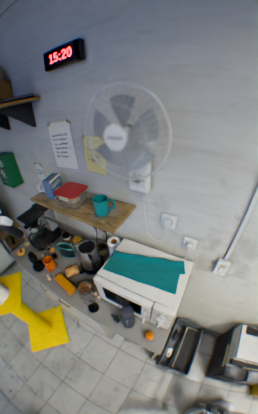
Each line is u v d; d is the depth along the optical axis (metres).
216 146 0.571
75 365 1.228
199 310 1.271
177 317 1.543
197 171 0.665
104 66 0.571
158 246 1.044
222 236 0.775
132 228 1.065
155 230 0.977
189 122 0.569
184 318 1.488
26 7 0.449
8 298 0.961
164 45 0.436
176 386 1.057
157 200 0.849
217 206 0.705
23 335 1.407
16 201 1.878
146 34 0.432
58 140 0.936
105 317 0.892
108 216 0.864
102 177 0.941
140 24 0.413
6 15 0.499
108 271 0.868
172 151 0.669
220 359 1.035
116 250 0.967
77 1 0.398
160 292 0.761
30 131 1.018
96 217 0.861
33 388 0.966
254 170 0.542
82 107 0.737
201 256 0.917
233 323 1.164
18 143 1.171
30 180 1.386
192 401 0.916
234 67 0.385
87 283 1.018
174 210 0.833
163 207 0.856
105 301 0.976
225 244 0.791
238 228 0.707
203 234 0.826
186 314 1.417
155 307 0.703
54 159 1.057
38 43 0.595
